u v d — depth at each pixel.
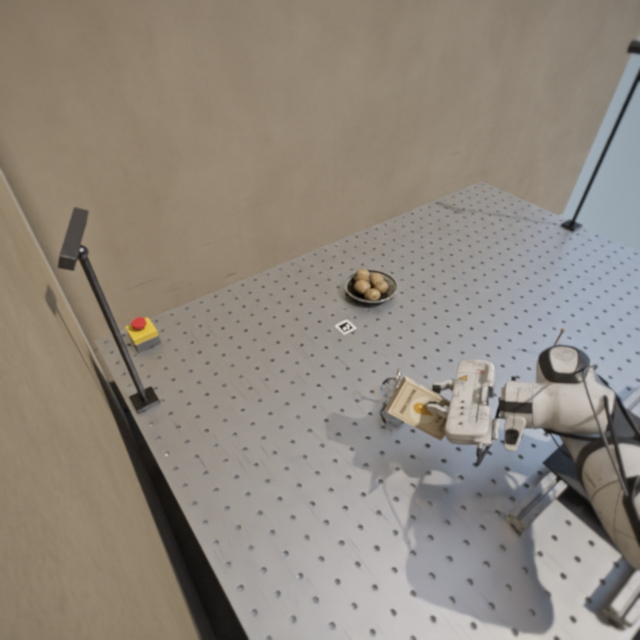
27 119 1.174
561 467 0.965
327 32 1.489
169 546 1.162
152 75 1.276
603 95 2.647
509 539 0.899
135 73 1.250
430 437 1.071
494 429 0.817
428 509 0.943
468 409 0.852
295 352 1.273
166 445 1.052
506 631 0.785
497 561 0.869
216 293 1.466
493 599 0.821
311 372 1.219
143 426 1.090
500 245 1.683
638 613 0.771
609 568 0.861
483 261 1.606
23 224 1.115
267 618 0.797
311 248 2.031
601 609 0.810
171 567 0.961
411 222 1.810
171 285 1.724
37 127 1.196
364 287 1.436
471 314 1.396
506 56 2.016
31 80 1.133
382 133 1.872
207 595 1.450
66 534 0.308
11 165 1.213
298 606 0.811
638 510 0.612
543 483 0.944
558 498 0.962
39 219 1.329
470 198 1.954
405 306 1.423
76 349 1.024
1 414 0.284
